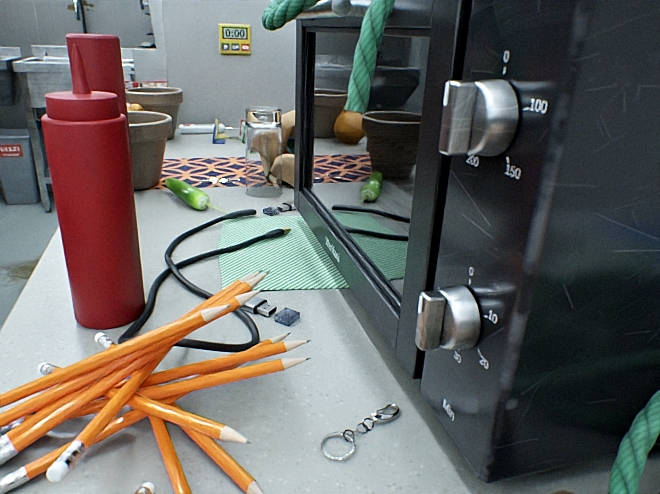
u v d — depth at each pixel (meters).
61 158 0.347
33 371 0.350
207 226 0.607
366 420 0.319
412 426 0.316
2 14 2.805
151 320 0.417
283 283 0.484
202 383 0.298
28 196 2.964
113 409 0.258
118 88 0.581
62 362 0.361
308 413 0.323
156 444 0.294
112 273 0.386
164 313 0.428
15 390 0.290
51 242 0.554
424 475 0.281
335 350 0.388
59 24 2.896
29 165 2.894
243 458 0.287
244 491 0.267
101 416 0.250
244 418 0.317
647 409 0.241
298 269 0.514
